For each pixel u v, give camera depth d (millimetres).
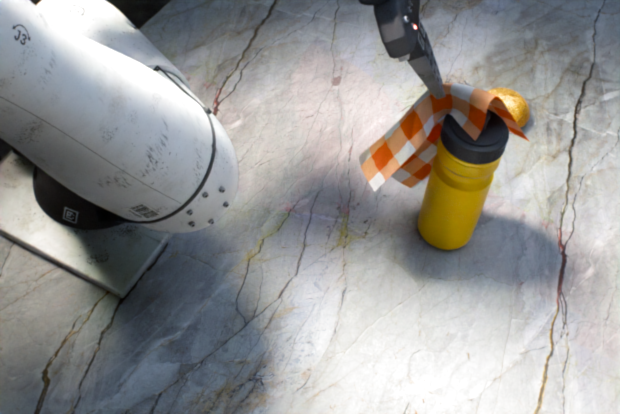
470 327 932
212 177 738
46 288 915
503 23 1318
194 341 889
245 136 1097
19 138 588
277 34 1244
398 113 1152
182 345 885
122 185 666
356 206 1035
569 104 1202
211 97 1141
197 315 911
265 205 1023
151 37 1216
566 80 1238
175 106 685
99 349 871
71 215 946
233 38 1229
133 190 676
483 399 872
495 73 1231
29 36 537
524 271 991
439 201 941
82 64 590
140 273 932
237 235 989
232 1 1290
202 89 1150
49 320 888
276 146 1090
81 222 951
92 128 609
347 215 1024
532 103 1194
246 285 944
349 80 1188
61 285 919
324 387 867
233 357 881
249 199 1027
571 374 900
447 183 917
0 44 512
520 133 925
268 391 858
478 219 1038
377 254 989
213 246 975
